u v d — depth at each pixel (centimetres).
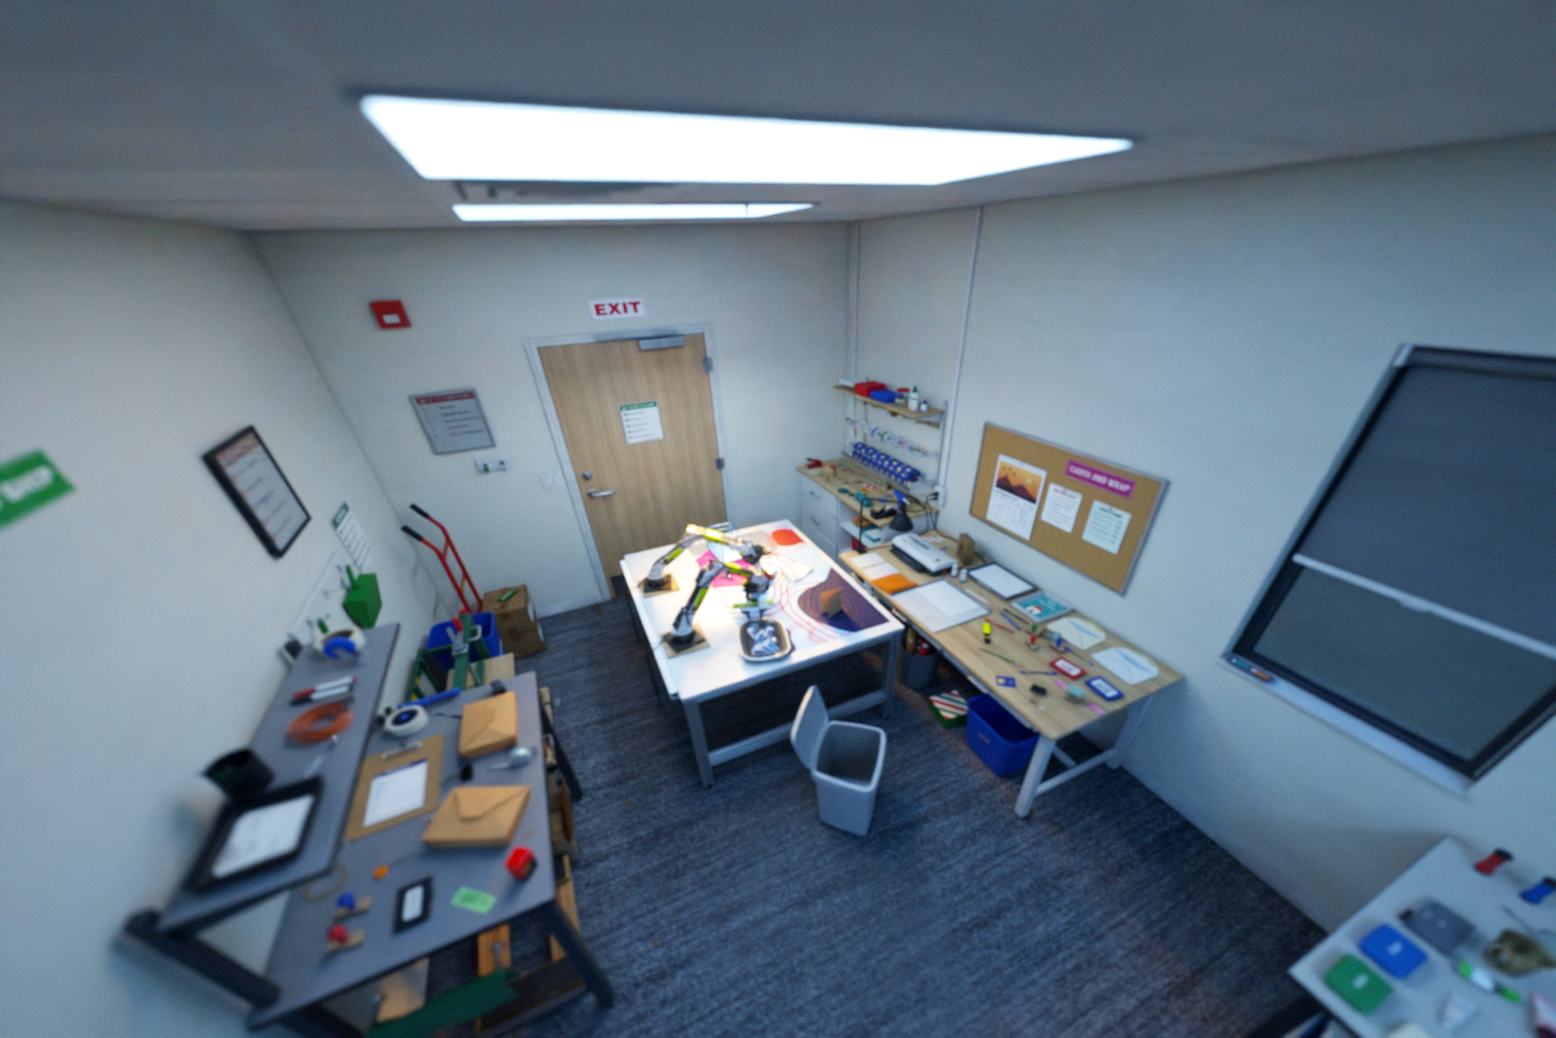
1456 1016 113.8
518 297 272.6
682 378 326.6
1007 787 240.4
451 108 58.9
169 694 117.7
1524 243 113.0
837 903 200.0
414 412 278.7
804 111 69.6
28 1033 77.0
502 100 59.3
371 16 39.1
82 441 115.4
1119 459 208.4
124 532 118.9
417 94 57.0
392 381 268.3
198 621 132.3
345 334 251.8
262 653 152.3
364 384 264.2
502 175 104.8
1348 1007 117.1
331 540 214.3
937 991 175.3
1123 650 221.8
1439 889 137.5
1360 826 169.5
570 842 210.5
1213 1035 163.3
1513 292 115.9
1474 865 141.7
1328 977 119.5
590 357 299.5
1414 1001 117.7
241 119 63.7
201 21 38.9
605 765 258.3
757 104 65.7
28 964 79.4
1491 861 138.2
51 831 87.5
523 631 323.0
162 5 36.4
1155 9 43.0
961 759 254.4
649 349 310.3
